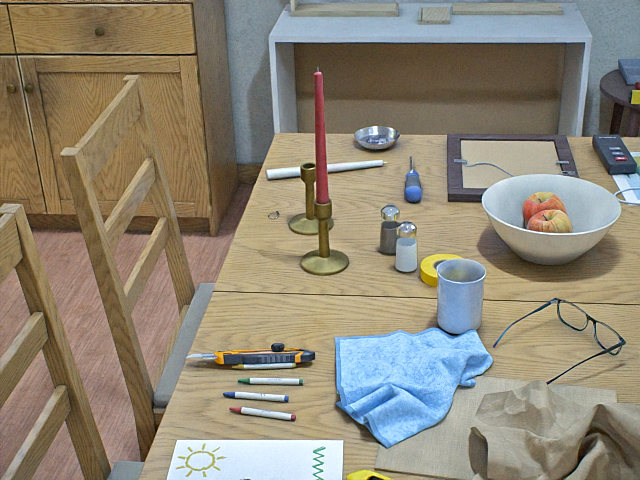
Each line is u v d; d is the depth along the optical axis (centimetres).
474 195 178.5
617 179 186.1
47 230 339.8
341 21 308.7
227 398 128.7
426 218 174.0
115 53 300.7
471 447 117.9
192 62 299.3
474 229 169.6
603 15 323.9
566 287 151.2
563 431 118.3
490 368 132.8
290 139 209.9
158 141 314.7
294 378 132.2
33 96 311.2
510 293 150.2
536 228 154.3
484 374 131.6
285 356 133.8
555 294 149.5
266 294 152.2
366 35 293.7
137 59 300.9
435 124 348.3
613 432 112.3
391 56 338.7
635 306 145.7
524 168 189.0
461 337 138.1
